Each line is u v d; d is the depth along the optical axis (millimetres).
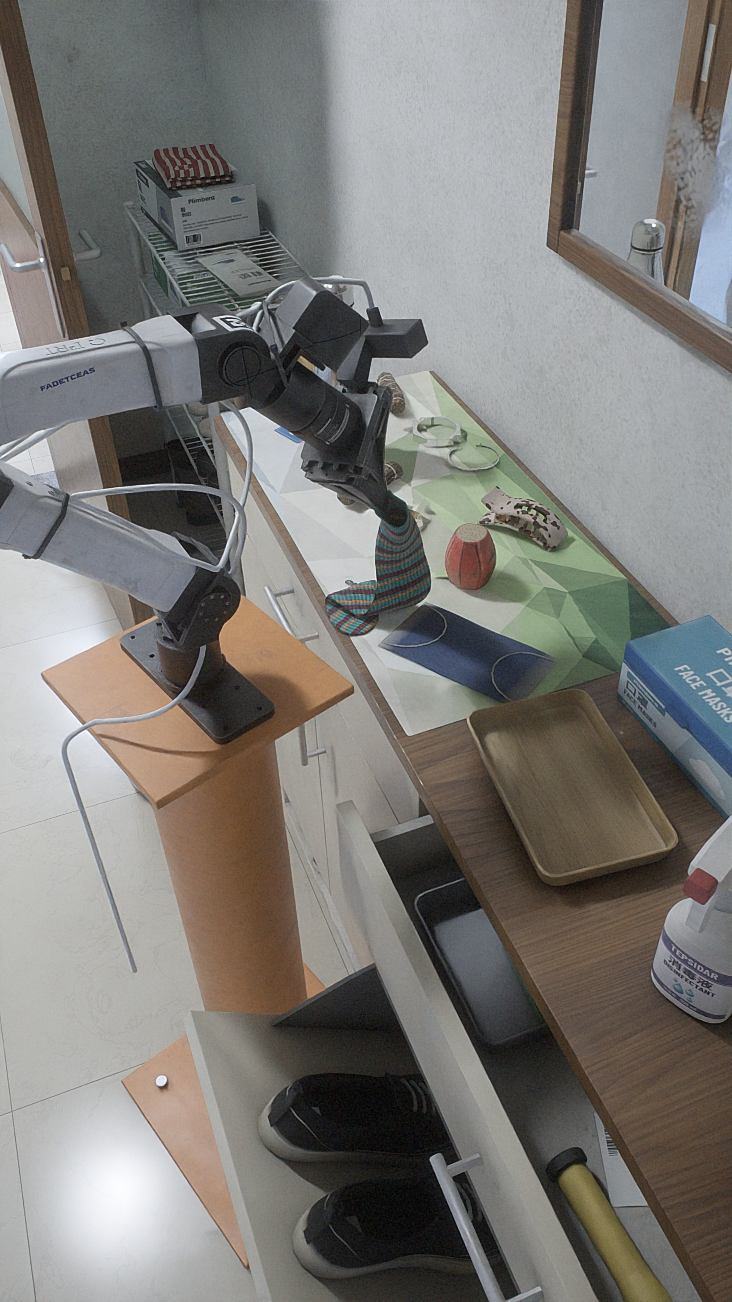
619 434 1186
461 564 1170
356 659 1117
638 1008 801
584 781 973
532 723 1032
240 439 1478
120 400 823
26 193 1763
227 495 903
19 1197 1585
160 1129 1643
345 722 1277
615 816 940
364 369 979
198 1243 1528
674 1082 757
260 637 1115
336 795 1456
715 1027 788
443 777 986
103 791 2199
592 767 985
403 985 915
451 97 1357
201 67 2517
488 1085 785
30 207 1771
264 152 2231
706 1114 738
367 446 966
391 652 1122
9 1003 1832
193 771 972
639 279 1048
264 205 2341
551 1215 715
